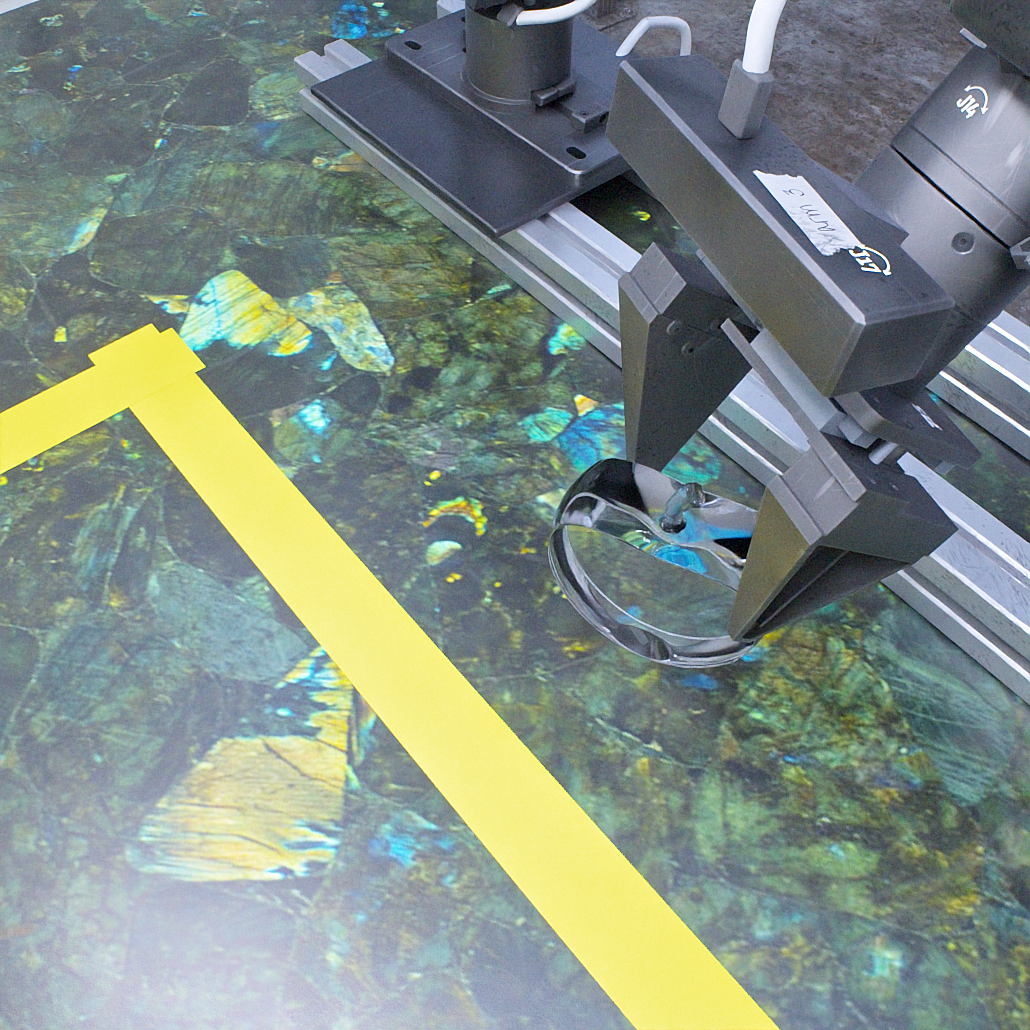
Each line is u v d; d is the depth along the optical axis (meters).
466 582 0.483
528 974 0.380
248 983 0.378
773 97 2.315
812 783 0.424
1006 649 0.443
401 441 0.534
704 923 0.391
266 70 0.746
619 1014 0.372
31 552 0.493
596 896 0.397
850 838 0.410
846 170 2.152
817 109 2.287
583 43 0.680
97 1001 0.374
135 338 0.579
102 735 0.437
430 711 0.444
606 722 0.441
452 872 0.403
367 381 0.560
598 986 0.378
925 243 0.296
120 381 0.559
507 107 0.610
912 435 0.305
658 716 0.442
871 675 0.454
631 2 2.569
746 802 0.420
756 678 0.453
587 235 0.570
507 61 0.590
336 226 0.638
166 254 0.623
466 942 0.387
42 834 0.411
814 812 0.417
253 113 0.713
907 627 0.468
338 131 0.686
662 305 0.360
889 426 0.295
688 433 0.422
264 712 0.443
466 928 0.390
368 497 0.513
